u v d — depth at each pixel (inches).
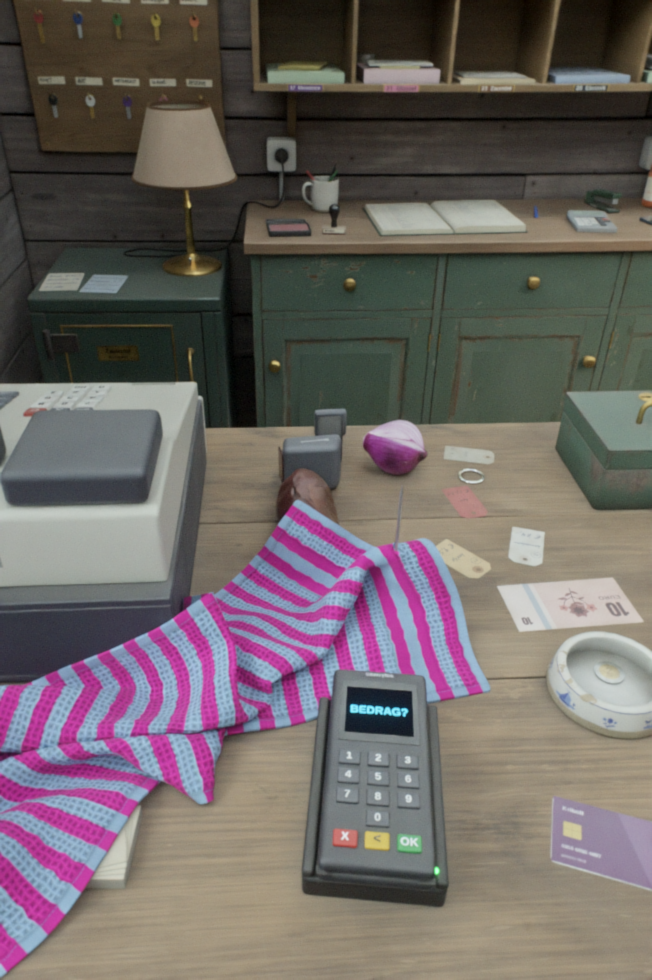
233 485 37.11
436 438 41.26
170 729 23.35
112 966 19.01
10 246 86.46
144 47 79.92
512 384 86.56
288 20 79.75
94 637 25.27
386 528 34.32
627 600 30.45
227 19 79.74
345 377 84.82
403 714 22.75
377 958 19.22
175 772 22.65
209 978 18.80
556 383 86.82
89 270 84.26
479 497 36.51
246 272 94.50
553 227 80.83
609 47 81.68
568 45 82.59
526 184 90.66
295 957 19.21
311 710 25.47
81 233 90.81
